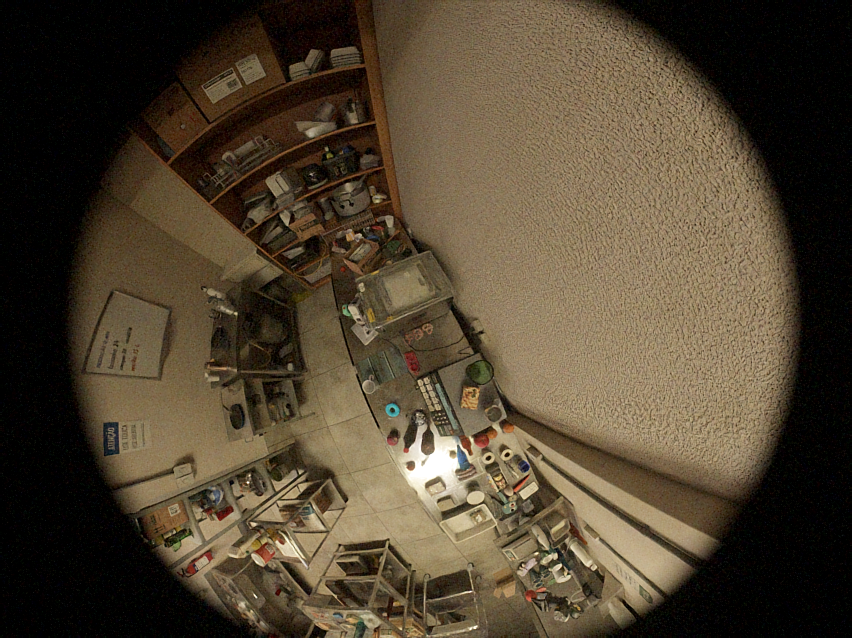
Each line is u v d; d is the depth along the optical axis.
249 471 0.671
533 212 0.316
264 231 0.959
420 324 1.060
